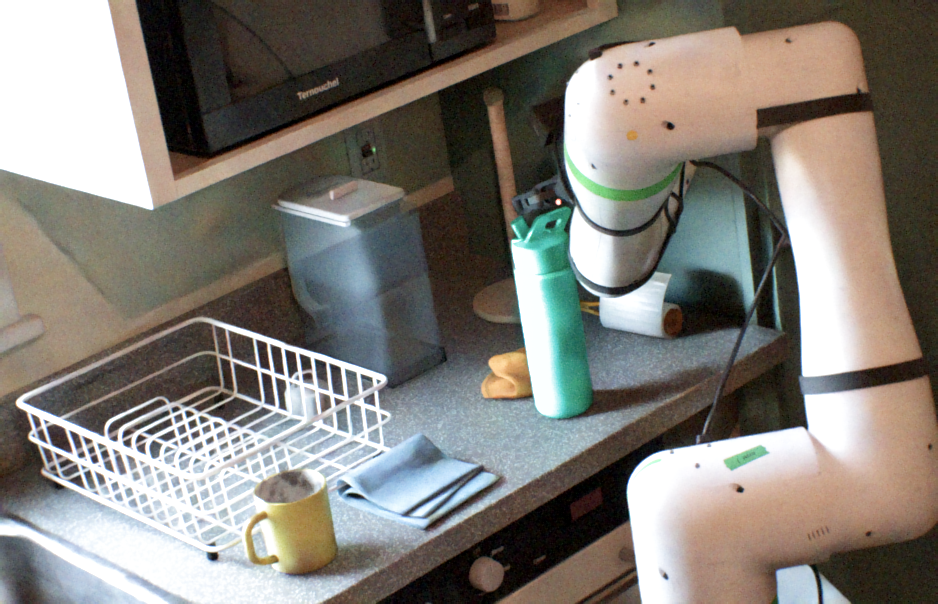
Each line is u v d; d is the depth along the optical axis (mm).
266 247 3010
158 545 2524
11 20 2449
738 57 2035
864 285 2045
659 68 2035
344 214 2755
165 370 2823
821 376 2052
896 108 2945
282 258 3033
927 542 3213
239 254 2979
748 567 2045
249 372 2958
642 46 2060
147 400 2894
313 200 2823
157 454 2757
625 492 2714
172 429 2821
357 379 2882
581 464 2588
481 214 3203
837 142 2041
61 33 2376
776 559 2046
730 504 2022
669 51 2046
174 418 2853
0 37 2484
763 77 2040
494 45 2700
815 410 2069
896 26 2909
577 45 2907
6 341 2713
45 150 2506
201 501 2523
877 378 2030
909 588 3204
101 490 2683
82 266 2806
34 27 2415
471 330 2977
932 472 2046
